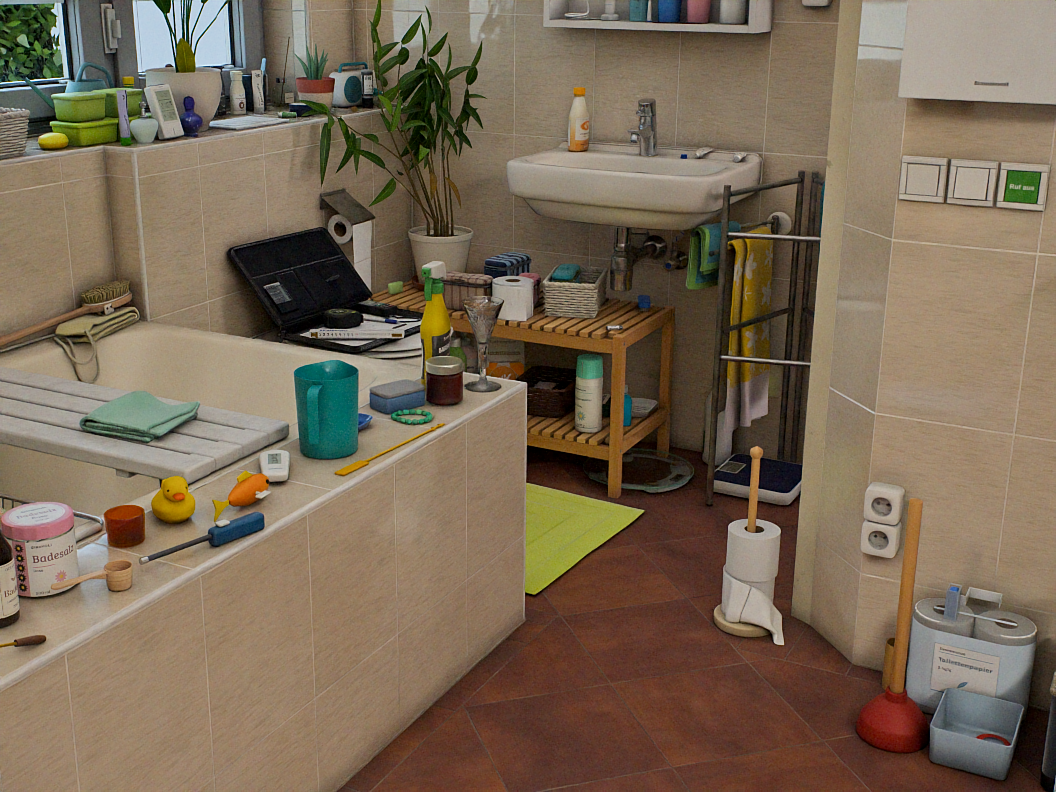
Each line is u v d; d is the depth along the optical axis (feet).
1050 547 8.263
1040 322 7.931
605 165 12.216
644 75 12.222
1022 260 7.883
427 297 8.632
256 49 12.943
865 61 8.316
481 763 7.910
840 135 8.609
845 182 8.646
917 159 7.966
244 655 6.670
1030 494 8.231
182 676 6.263
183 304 10.876
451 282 12.094
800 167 11.792
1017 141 7.721
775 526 9.468
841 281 8.795
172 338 10.193
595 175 11.227
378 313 11.726
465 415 8.409
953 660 8.301
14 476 9.367
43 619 5.776
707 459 12.633
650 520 11.369
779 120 11.765
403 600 8.013
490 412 8.660
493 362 12.776
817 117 11.607
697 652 9.204
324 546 7.162
